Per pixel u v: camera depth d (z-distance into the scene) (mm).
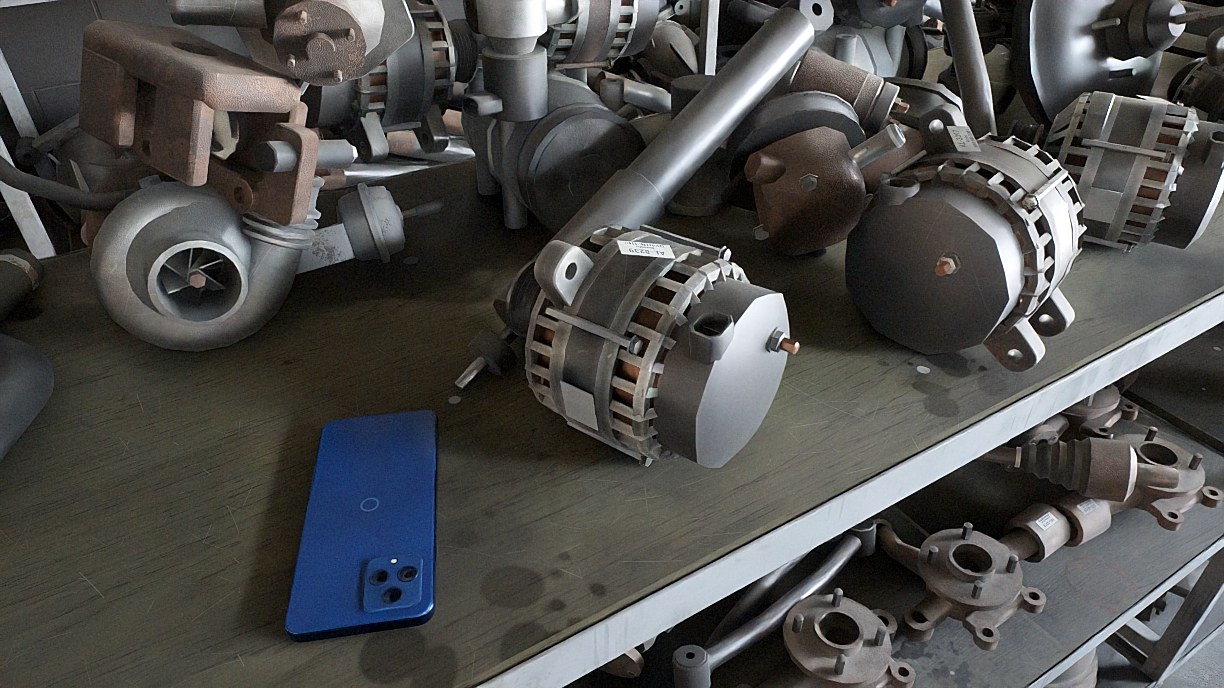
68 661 414
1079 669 1497
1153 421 1412
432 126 713
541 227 790
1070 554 1196
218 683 403
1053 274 556
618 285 464
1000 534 1230
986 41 906
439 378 599
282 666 410
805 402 571
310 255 681
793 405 568
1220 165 650
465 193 853
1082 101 705
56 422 565
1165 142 667
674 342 448
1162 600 1665
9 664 413
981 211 533
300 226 610
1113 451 1149
